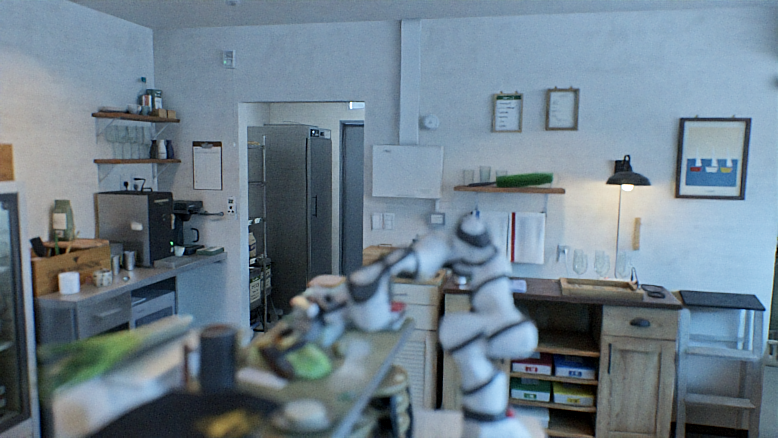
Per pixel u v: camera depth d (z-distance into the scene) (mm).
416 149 3525
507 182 3322
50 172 3153
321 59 3706
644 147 3324
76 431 1551
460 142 3561
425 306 3344
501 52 3448
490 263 1666
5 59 2854
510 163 3506
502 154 3511
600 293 3063
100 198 3450
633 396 3080
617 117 3340
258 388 1586
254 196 5475
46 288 2750
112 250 3317
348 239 6099
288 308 5522
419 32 3511
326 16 3500
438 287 3326
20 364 2637
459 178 3587
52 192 3172
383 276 1529
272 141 5373
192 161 3995
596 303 3052
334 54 3683
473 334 1495
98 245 3072
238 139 3898
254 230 5514
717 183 3250
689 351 3228
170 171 4043
